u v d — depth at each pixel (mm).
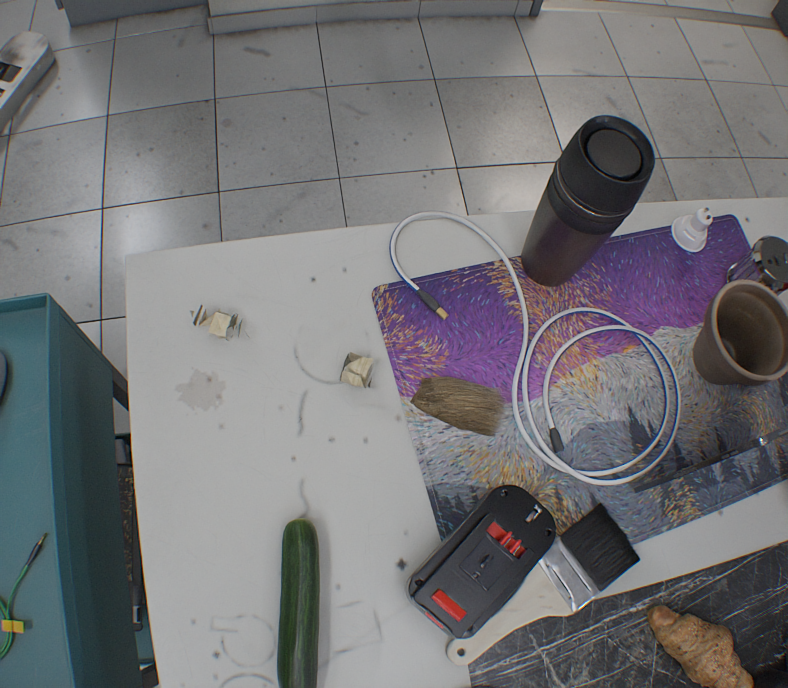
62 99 1768
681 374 755
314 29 1903
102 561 766
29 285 1574
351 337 743
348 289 761
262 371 723
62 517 661
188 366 718
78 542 695
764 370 692
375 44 1898
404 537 677
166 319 734
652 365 756
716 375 715
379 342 743
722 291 684
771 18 2151
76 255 1610
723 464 722
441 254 784
